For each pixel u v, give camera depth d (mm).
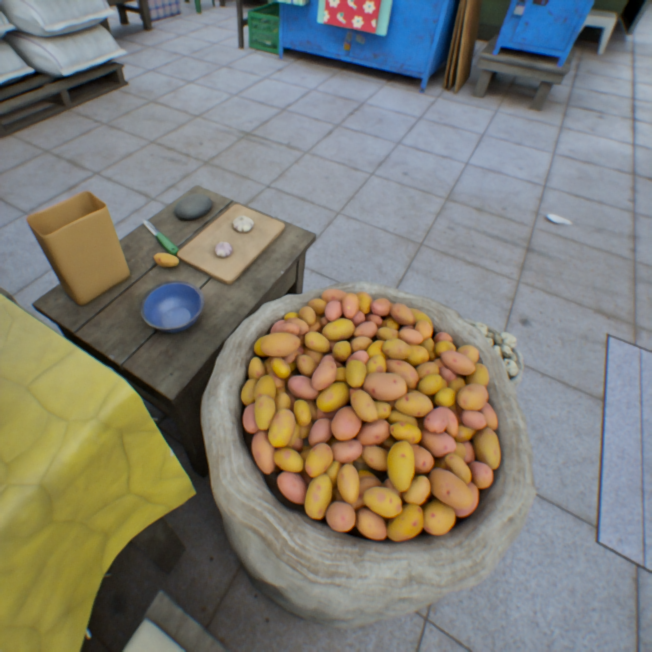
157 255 912
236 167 2163
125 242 989
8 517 325
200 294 816
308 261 1669
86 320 822
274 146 2331
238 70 3151
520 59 2626
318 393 568
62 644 414
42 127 2423
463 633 872
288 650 846
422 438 525
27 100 2366
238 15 3332
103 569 487
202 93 2828
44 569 372
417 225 1853
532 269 1668
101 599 896
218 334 805
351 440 520
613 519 1033
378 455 506
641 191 2094
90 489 403
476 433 554
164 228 1030
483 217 1907
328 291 699
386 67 2947
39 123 2458
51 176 2060
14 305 465
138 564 942
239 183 2057
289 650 846
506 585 932
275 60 3327
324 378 555
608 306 1536
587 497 1067
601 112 2764
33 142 2296
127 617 876
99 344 782
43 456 351
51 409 380
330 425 534
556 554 976
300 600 584
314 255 1695
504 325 1461
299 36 3160
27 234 1743
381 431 517
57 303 850
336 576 446
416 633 870
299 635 863
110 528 468
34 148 2250
